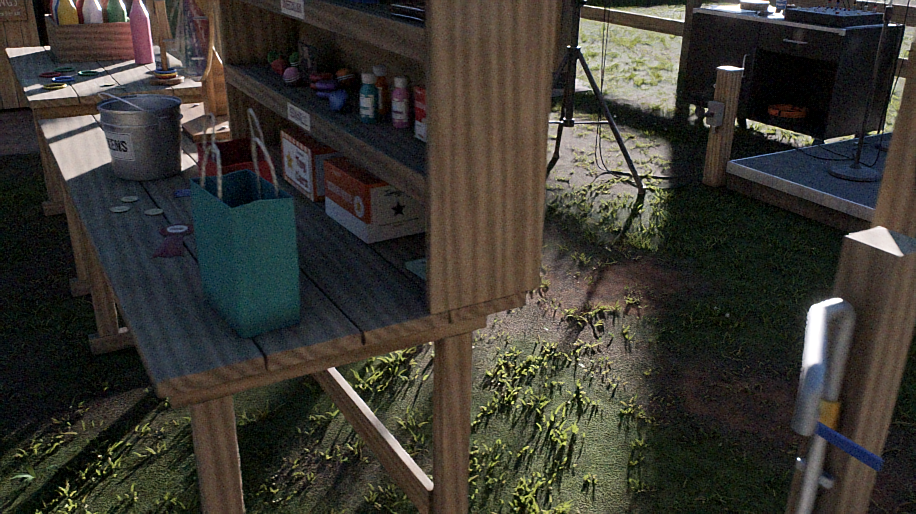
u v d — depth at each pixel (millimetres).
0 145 4966
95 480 2110
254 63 2176
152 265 1494
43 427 2319
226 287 1246
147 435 2292
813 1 6521
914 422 2418
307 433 2307
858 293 963
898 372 1003
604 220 3958
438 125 1215
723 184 4492
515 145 1299
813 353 828
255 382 1301
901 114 997
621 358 2735
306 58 1935
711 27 5634
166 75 2982
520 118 1286
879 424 1024
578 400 2495
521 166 1320
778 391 2563
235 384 1284
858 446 940
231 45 2130
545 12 1242
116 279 1435
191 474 2139
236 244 1185
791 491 1107
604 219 3971
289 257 1243
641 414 2432
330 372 2044
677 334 2898
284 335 1259
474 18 1184
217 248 1240
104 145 2227
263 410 2416
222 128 2331
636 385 2581
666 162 4899
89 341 2704
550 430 2349
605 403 2483
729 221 3934
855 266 960
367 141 1441
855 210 3798
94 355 2692
